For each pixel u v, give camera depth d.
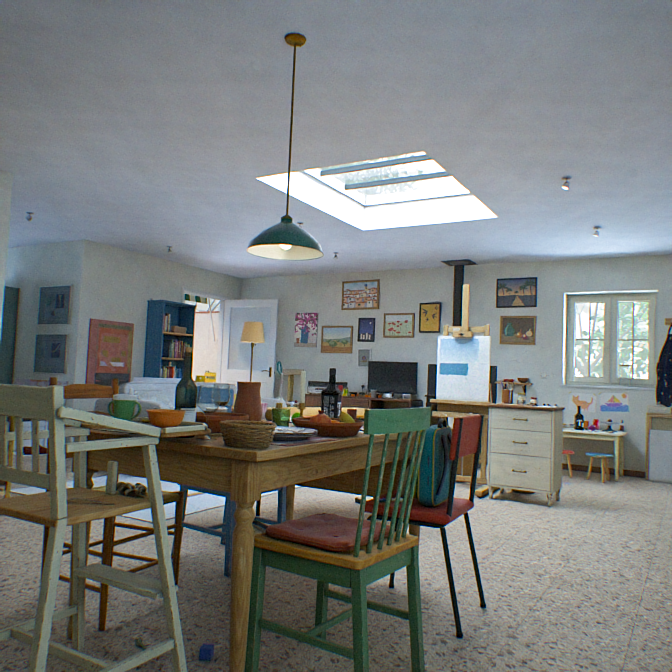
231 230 6.612
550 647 2.315
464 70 3.007
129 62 3.065
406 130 3.761
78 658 1.697
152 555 3.250
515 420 5.147
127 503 1.788
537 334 7.534
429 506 2.554
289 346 9.376
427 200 6.015
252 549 1.872
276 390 9.436
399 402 8.365
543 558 3.499
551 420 5.003
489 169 4.388
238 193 5.233
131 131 3.959
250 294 9.834
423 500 2.542
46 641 1.492
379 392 8.420
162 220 6.295
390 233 6.447
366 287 8.760
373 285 8.706
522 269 7.687
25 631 1.841
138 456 2.109
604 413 7.087
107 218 6.307
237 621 1.841
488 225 5.952
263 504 4.629
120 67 3.120
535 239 6.446
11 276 8.074
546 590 2.956
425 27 2.654
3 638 1.838
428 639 2.341
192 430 1.926
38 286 7.766
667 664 2.212
